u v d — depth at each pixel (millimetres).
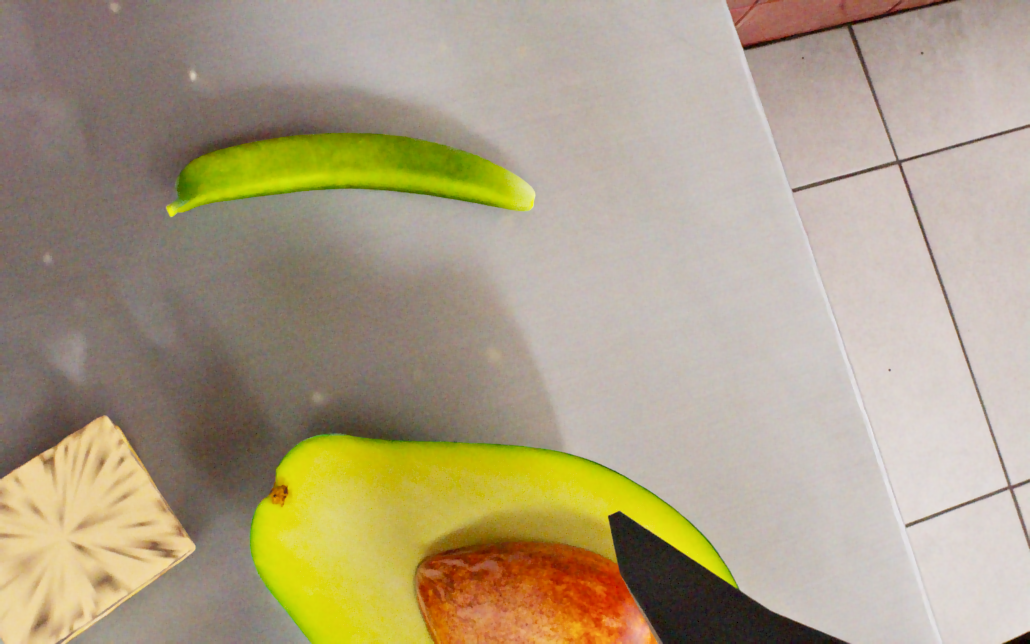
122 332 319
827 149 1359
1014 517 1334
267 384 324
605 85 356
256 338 325
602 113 355
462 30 350
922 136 1385
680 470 342
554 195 348
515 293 341
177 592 311
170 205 319
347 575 298
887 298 1345
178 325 322
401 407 330
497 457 304
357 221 336
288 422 324
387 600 296
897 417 1325
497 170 336
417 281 336
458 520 300
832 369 356
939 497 1320
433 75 346
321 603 296
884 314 1341
